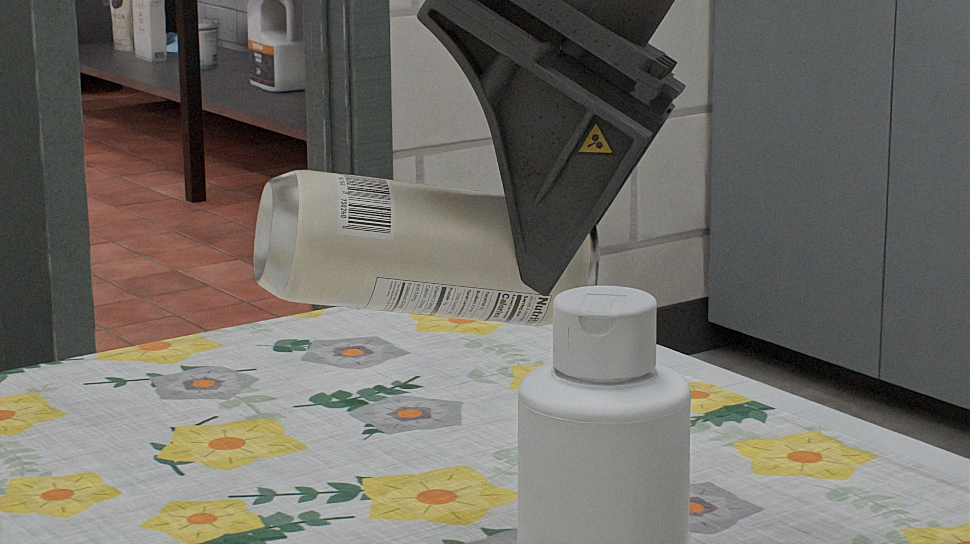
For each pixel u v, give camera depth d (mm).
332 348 1200
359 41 3083
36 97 1811
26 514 948
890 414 3322
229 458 1019
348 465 1008
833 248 3338
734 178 3512
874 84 3202
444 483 982
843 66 3252
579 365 704
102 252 4412
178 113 6028
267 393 1119
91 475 997
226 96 5156
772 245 3459
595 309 701
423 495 967
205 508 953
